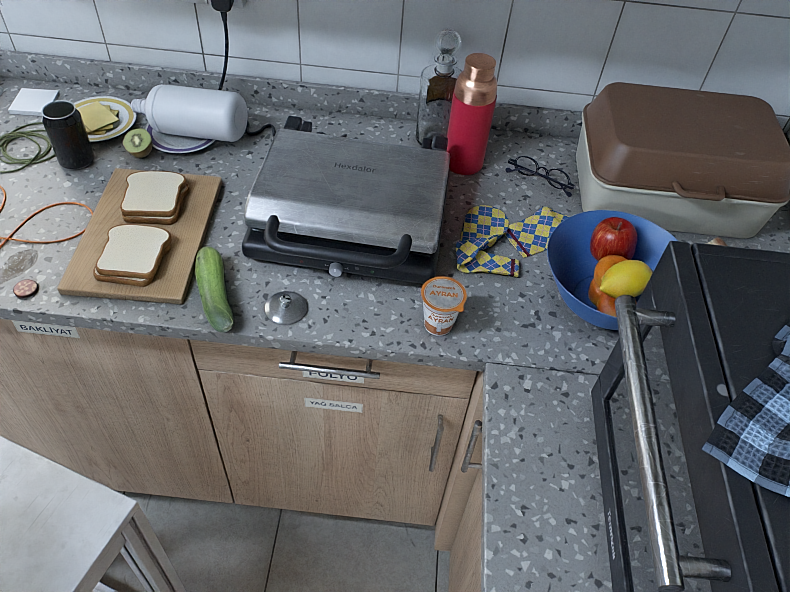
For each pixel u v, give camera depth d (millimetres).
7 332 1221
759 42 1293
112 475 1651
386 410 1311
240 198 1294
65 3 1356
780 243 1310
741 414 643
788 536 573
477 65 1218
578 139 1476
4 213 1231
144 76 1455
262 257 1168
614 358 945
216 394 1321
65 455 1589
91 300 1120
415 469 1488
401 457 1451
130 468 1612
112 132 1372
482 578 891
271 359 1213
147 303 1123
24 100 1424
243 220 1258
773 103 1387
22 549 901
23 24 1399
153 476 1635
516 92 1419
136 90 1484
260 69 1430
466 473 1353
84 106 1411
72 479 965
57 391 1366
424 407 1291
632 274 1045
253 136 1413
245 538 1786
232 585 1710
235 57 1414
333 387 1265
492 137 1462
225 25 1296
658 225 1301
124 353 1240
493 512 935
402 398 1273
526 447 1000
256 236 1165
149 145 1322
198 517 1813
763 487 600
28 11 1376
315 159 1213
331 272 1150
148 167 1332
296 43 1378
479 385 1151
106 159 1339
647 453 642
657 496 614
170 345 1207
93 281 1124
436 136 1293
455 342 1113
